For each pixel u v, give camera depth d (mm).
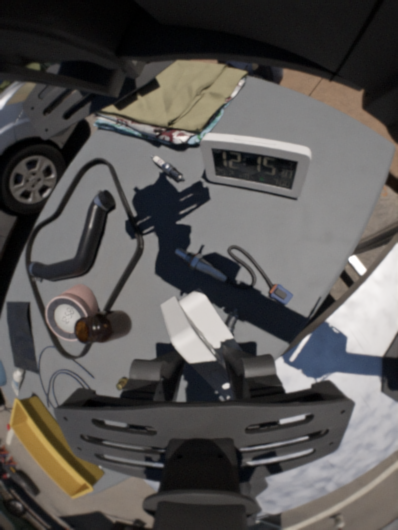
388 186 820
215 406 69
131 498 967
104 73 60
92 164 402
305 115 287
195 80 334
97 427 72
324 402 68
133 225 330
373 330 297
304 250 267
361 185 249
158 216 339
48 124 113
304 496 248
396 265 297
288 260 272
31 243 436
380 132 765
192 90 320
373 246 522
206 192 320
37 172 1213
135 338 323
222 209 309
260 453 68
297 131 289
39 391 387
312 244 265
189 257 292
